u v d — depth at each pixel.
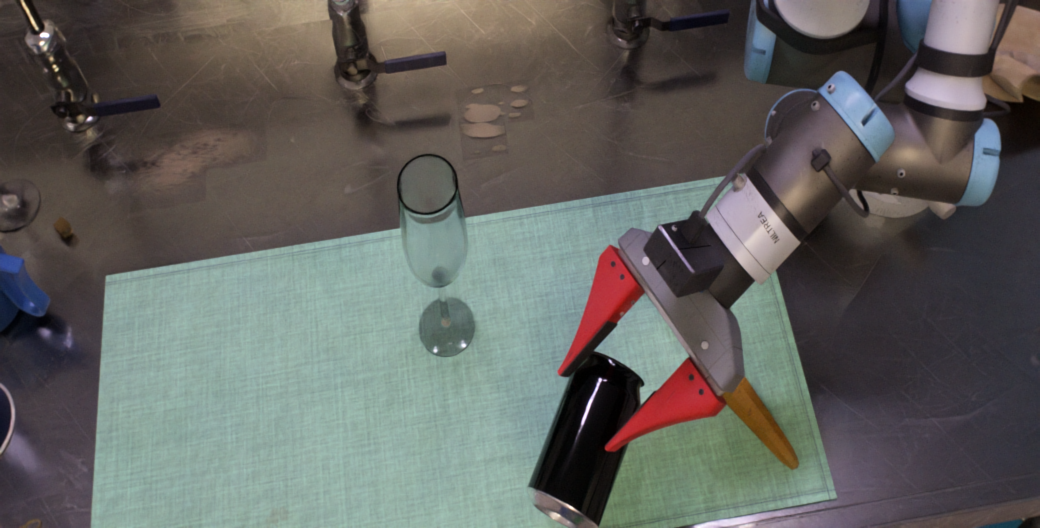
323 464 0.979
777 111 0.859
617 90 1.170
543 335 1.034
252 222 1.101
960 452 0.973
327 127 1.155
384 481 0.971
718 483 0.962
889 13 0.953
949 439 0.979
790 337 1.026
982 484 0.949
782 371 1.011
